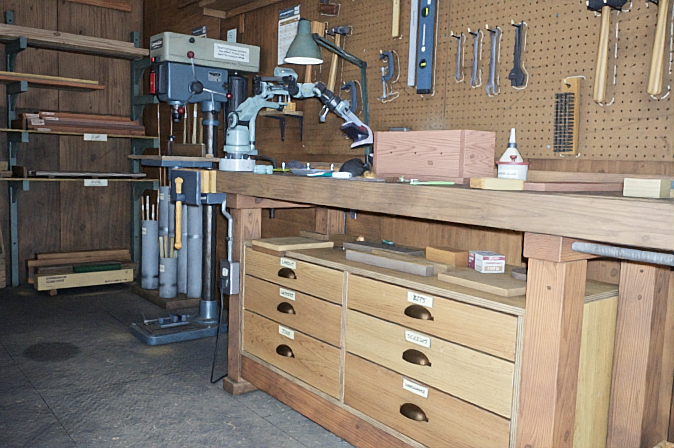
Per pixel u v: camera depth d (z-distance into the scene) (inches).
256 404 91.16
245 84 127.96
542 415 52.05
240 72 128.46
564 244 49.50
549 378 51.38
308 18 114.52
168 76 117.23
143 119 183.95
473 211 54.59
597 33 70.42
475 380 57.87
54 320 132.69
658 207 41.98
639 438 62.18
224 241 146.11
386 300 67.27
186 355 112.44
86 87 157.49
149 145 170.81
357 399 71.88
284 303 82.73
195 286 149.80
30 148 165.67
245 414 87.47
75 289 163.33
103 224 179.89
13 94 155.45
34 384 95.98
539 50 76.42
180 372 103.51
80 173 158.47
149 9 177.13
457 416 59.80
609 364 63.88
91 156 175.81
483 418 57.29
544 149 76.38
